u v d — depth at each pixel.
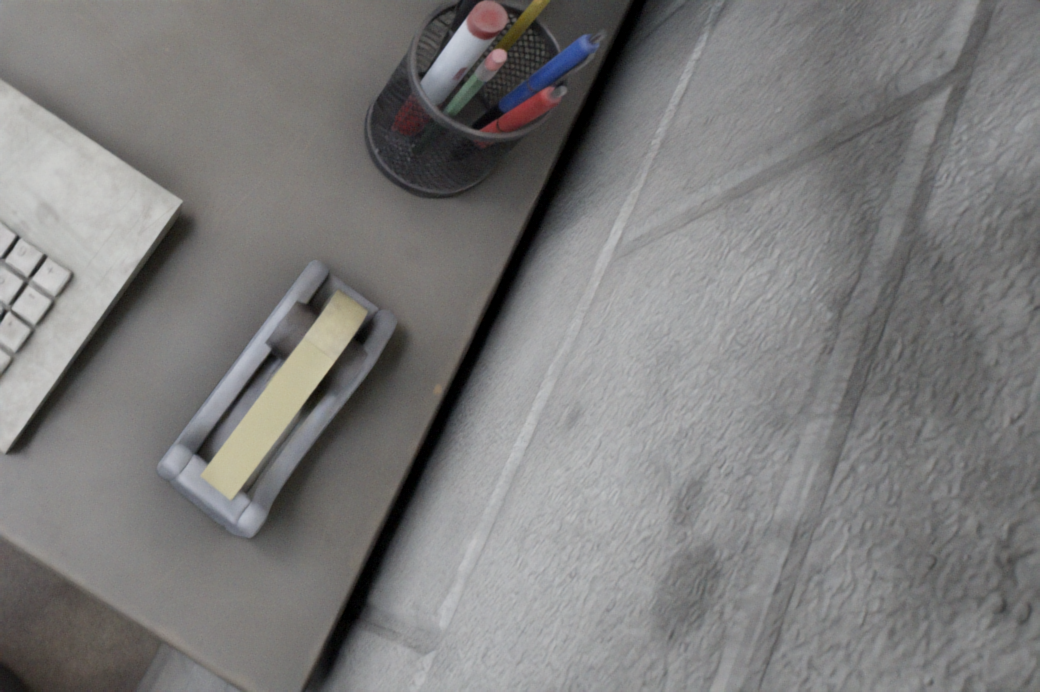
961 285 0.231
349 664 0.516
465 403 0.567
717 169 0.403
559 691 0.304
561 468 0.393
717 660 0.243
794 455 0.257
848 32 0.357
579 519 0.354
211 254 0.574
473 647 0.381
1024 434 0.192
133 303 0.565
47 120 0.565
